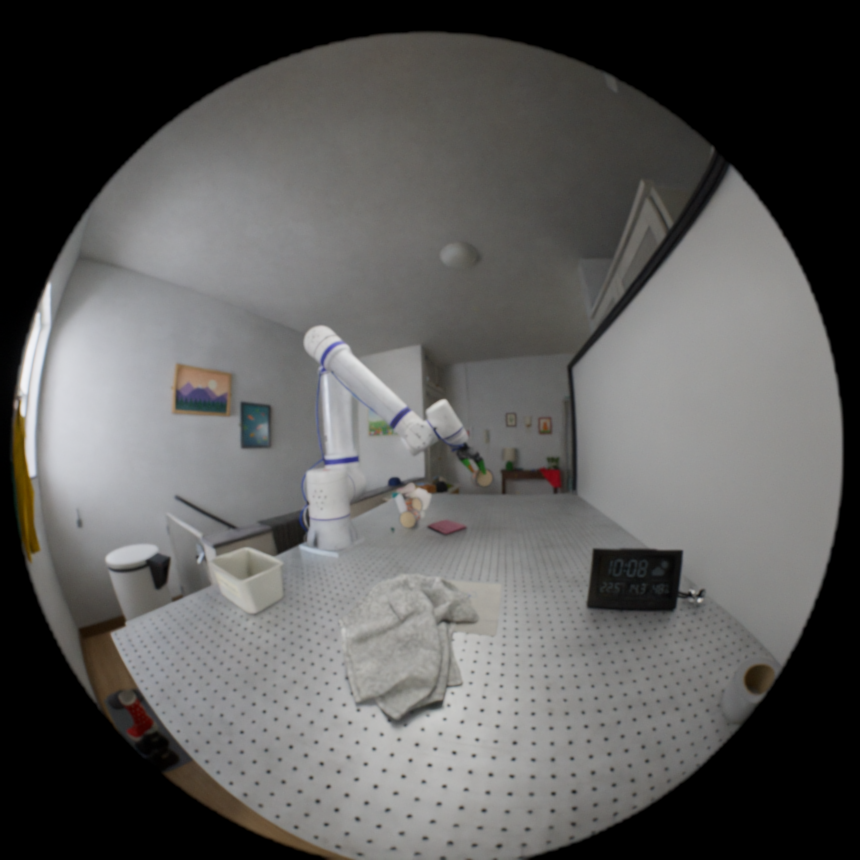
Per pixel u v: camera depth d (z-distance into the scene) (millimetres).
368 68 276
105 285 727
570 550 780
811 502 109
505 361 4084
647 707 179
